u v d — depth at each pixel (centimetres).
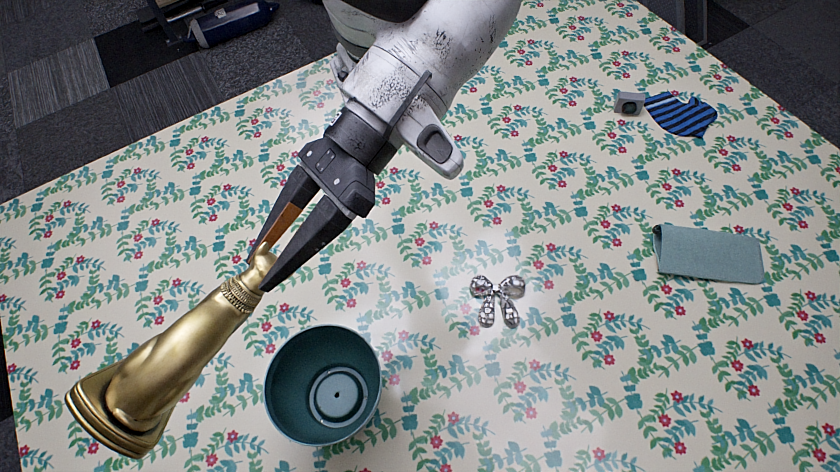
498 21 39.4
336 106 102.4
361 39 46.0
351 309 79.3
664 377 70.8
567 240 83.1
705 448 65.7
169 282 84.0
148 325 80.2
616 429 67.7
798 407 67.5
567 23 111.1
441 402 71.2
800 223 81.9
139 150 99.9
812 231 81.0
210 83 241.8
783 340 72.3
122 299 82.9
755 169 87.9
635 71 102.1
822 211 82.8
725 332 73.5
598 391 70.5
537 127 96.1
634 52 105.0
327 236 40.2
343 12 40.0
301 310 79.8
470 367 73.4
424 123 39.2
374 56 39.2
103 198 94.2
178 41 259.7
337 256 84.4
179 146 99.7
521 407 70.1
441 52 38.7
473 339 75.6
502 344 74.9
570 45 107.3
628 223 84.0
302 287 81.9
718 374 70.5
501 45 108.7
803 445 65.0
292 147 97.5
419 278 81.3
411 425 69.8
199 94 238.4
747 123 93.4
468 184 90.3
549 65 104.6
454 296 79.3
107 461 69.8
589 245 82.4
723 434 66.4
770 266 78.3
